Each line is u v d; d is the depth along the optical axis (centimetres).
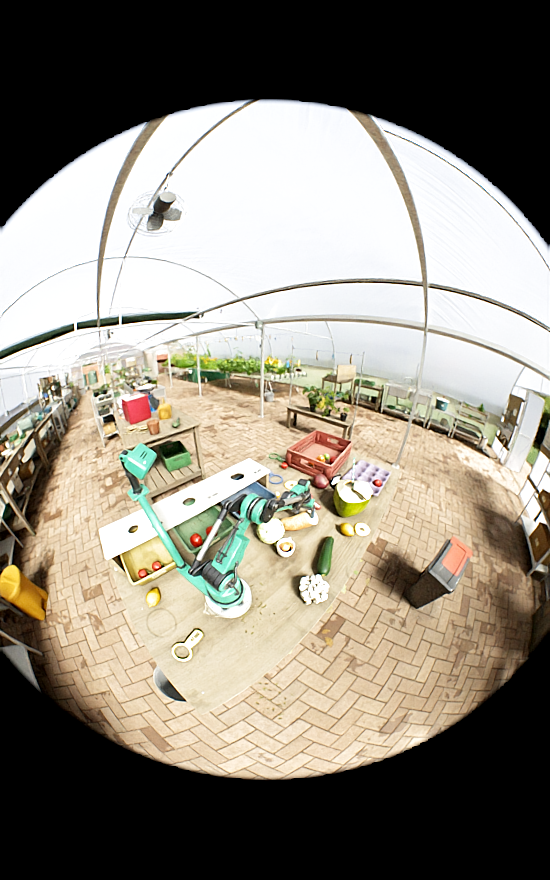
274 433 363.4
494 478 202.6
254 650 32.9
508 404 233.4
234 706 33.0
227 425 393.5
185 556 61.6
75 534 122.0
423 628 63.1
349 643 71.4
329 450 137.9
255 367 577.5
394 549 137.2
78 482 194.3
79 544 114.0
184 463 211.3
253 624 40.9
